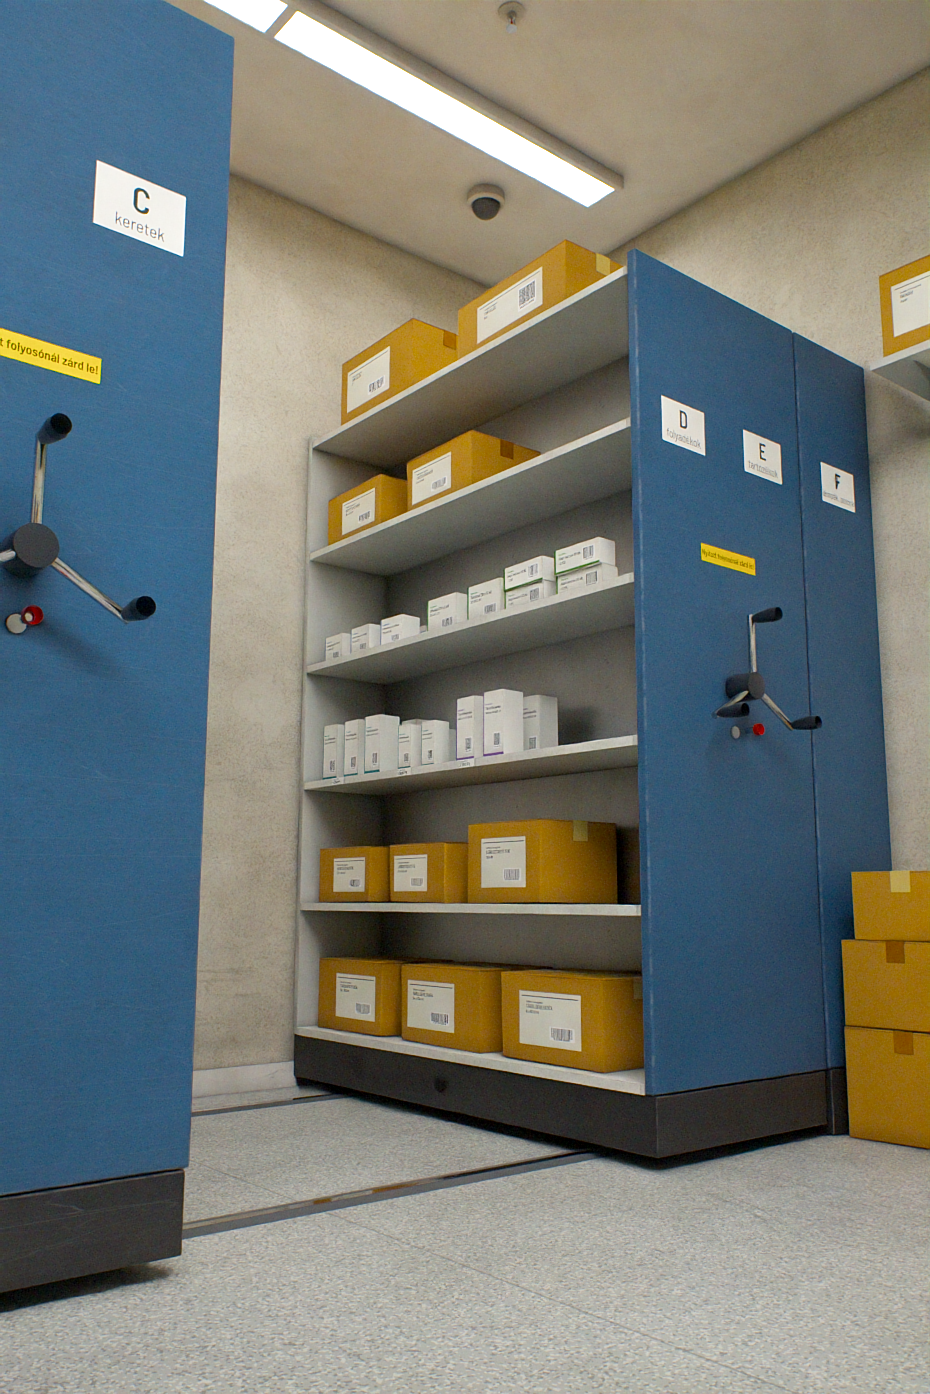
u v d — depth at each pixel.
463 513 3.169
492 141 3.418
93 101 1.804
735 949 2.543
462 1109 2.780
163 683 1.756
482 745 2.966
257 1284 1.634
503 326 3.009
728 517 2.725
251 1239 1.850
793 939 2.681
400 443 3.631
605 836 2.830
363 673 3.556
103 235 1.786
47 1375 1.319
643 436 2.562
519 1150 2.518
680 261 3.800
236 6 2.905
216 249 1.914
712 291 2.798
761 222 3.552
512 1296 1.589
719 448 2.737
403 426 3.501
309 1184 2.209
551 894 2.705
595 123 3.398
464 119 3.322
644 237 3.942
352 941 3.540
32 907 1.591
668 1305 1.556
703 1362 1.364
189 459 1.833
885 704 3.053
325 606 3.632
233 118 3.383
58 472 1.692
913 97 3.183
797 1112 2.610
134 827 1.698
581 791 2.996
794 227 3.452
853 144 3.320
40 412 1.686
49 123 1.752
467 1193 2.146
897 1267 1.722
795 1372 1.336
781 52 3.111
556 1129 2.532
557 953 3.001
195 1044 3.202
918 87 3.174
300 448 3.677
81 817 1.650
